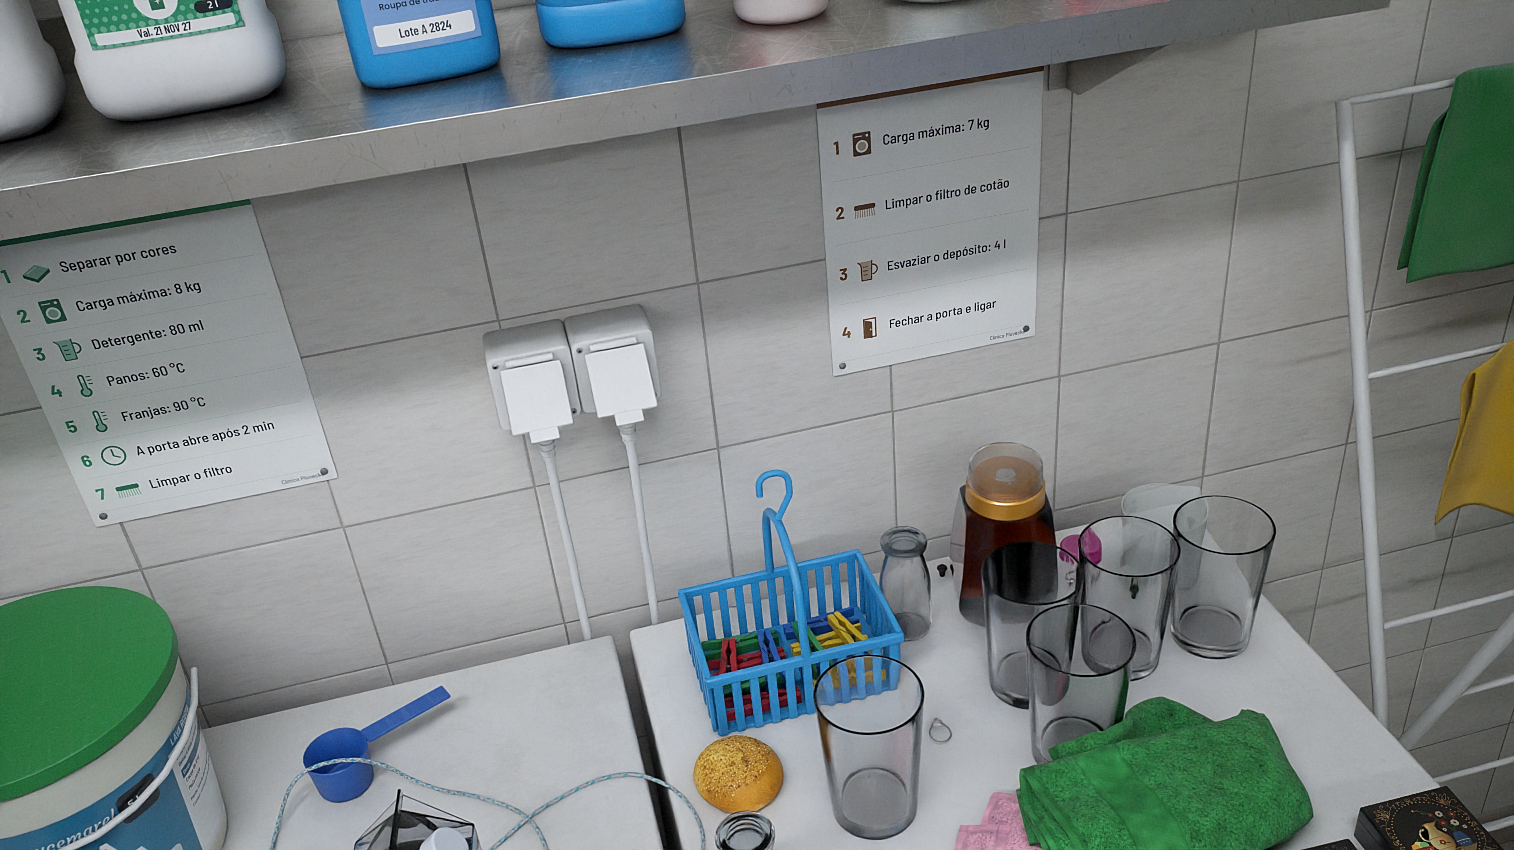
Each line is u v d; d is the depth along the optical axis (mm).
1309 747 1077
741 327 1196
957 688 1169
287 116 810
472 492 1213
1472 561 1625
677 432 1236
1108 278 1269
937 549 1393
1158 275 1282
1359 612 1620
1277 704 1120
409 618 1268
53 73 826
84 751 911
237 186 771
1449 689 1131
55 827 926
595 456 1227
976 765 1091
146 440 1104
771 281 1179
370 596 1244
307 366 1109
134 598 1051
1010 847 988
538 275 1120
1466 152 1165
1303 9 888
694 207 1124
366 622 1258
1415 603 1639
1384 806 981
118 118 816
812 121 1110
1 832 912
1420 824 965
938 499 1358
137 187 757
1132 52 1022
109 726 926
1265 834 944
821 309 1207
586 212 1102
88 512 1128
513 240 1098
